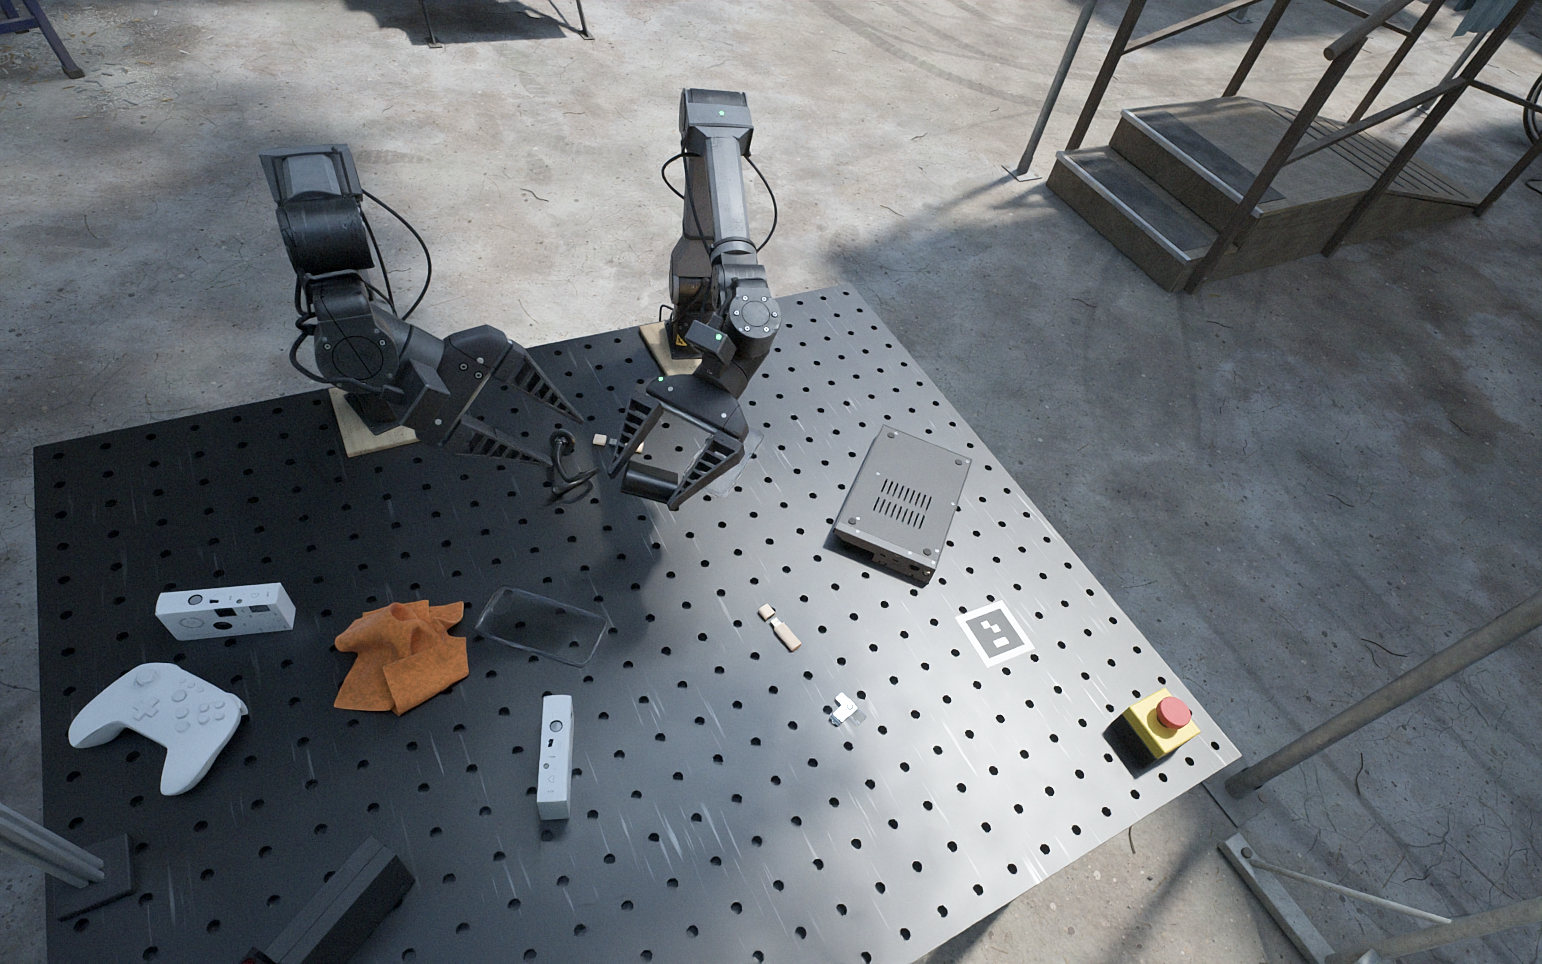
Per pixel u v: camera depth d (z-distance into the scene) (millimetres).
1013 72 4137
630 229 2791
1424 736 2046
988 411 2523
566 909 845
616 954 827
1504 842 1899
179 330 2181
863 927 882
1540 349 3317
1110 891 1677
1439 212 3807
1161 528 2339
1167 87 4355
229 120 2790
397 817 872
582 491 1176
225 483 1087
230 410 1161
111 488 1054
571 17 3693
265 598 933
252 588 938
